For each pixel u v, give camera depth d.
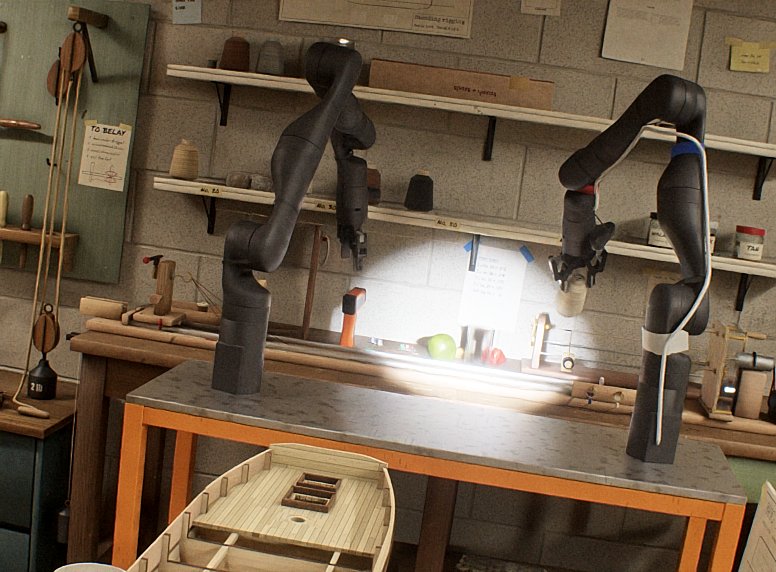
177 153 2.846
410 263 2.924
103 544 2.726
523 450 2.011
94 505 2.537
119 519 2.069
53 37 2.954
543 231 2.703
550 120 2.670
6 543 2.690
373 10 2.855
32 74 2.974
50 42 2.957
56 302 2.857
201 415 2.018
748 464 2.305
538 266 2.878
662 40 2.762
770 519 1.083
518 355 2.912
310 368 2.485
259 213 2.964
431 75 2.716
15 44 2.971
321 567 0.905
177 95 2.959
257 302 2.133
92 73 2.917
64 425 2.741
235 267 2.150
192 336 2.548
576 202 2.416
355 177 2.588
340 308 2.963
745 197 2.784
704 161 2.068
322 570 0.905
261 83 2.757
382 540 0.952
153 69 2.960
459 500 2.978
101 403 2.502
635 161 2.813
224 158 2.961
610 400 2.417
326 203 2.768
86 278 3.017
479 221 2.886
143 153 2.990
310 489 1.057
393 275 2.933
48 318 2.852
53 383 2.877
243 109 2.939
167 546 0.863
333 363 2.493
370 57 2.877
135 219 3.014
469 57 2.844
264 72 2.821
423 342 2.943
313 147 2.185
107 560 2.711
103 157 2.971
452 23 2.828
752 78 2.747
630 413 2.414
